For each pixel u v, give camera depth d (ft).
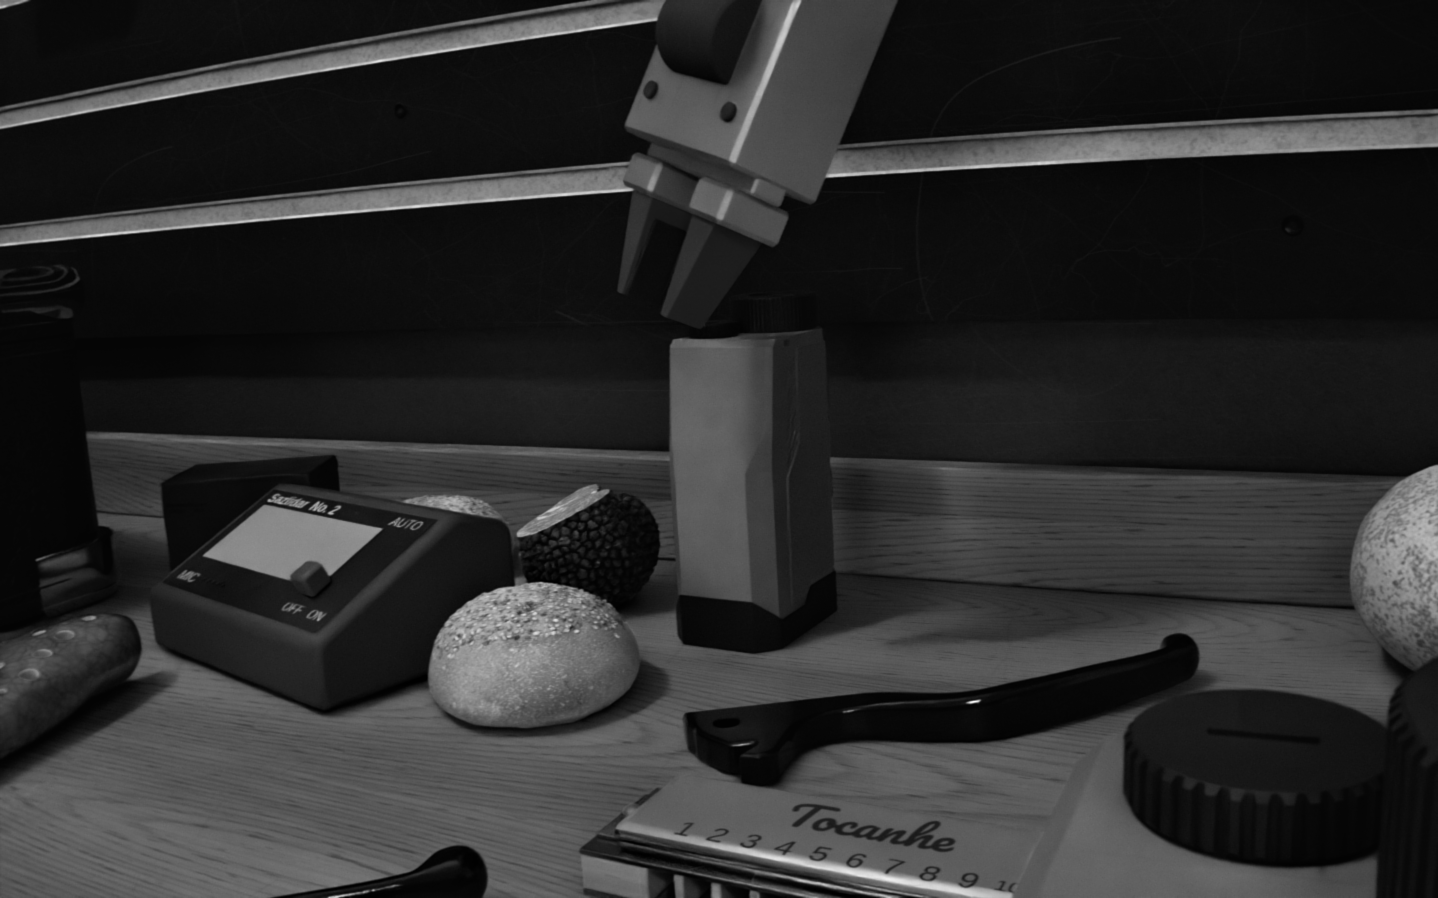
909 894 0.667
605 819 1.133
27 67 2.560
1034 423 1.824
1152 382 1.740
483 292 2.132
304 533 1.622
